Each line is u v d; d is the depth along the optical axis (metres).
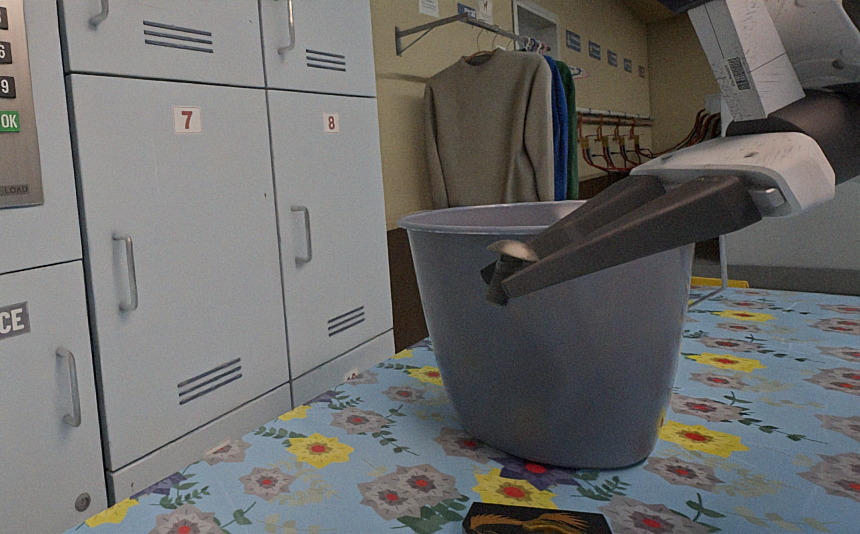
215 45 0.849
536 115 1.989
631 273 0.482
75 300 0.672
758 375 0.718
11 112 0.611
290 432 0.677
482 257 0.534
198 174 0.818
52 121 0.656
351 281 1.103
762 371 0.729
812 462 0.520
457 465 0.570
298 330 0.977
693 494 0.489
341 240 1.080
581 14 4.508
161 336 0.762
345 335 1.083
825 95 0.290
